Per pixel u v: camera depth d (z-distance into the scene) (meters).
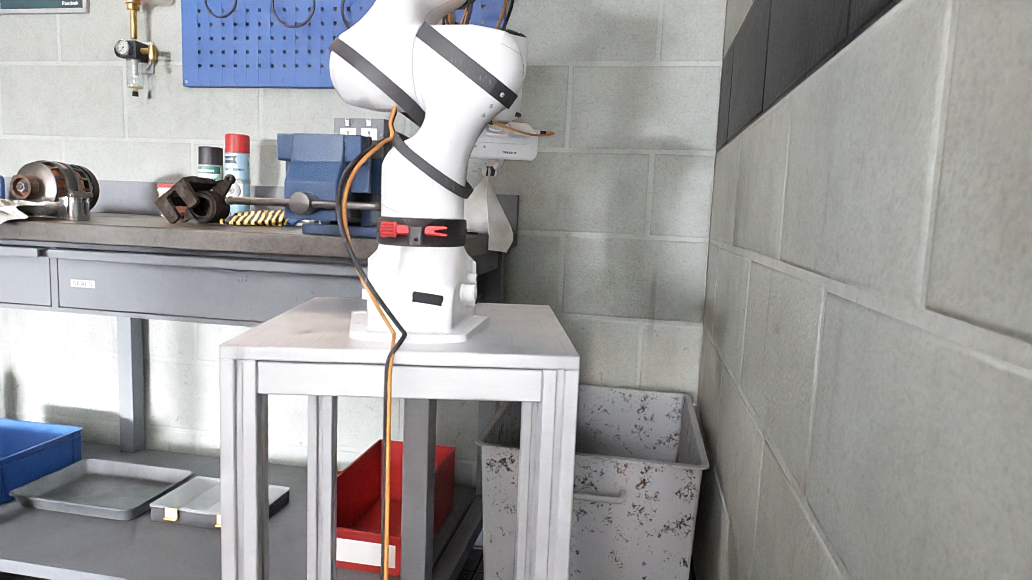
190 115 1.985
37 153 2.096
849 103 0.603
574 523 1.306
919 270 0.432
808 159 0.741
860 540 0.508
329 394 0.726
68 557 1.470
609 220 1.791
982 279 0.352
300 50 1.868
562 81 1.775
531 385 0.732
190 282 1.292
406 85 0.835
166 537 1.573
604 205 1.789
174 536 1.579
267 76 1.894
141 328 2.076
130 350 2.040
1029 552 0.298
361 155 0.810
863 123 0.561
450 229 0.853
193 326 2.061
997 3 0.354
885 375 0.480
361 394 0.727
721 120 1.635
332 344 0.737
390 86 0.832
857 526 0.517
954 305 0.381
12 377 2.207
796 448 0.720
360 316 0.871
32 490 1.742
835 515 0.572
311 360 0.719
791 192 0.816
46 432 1.961
